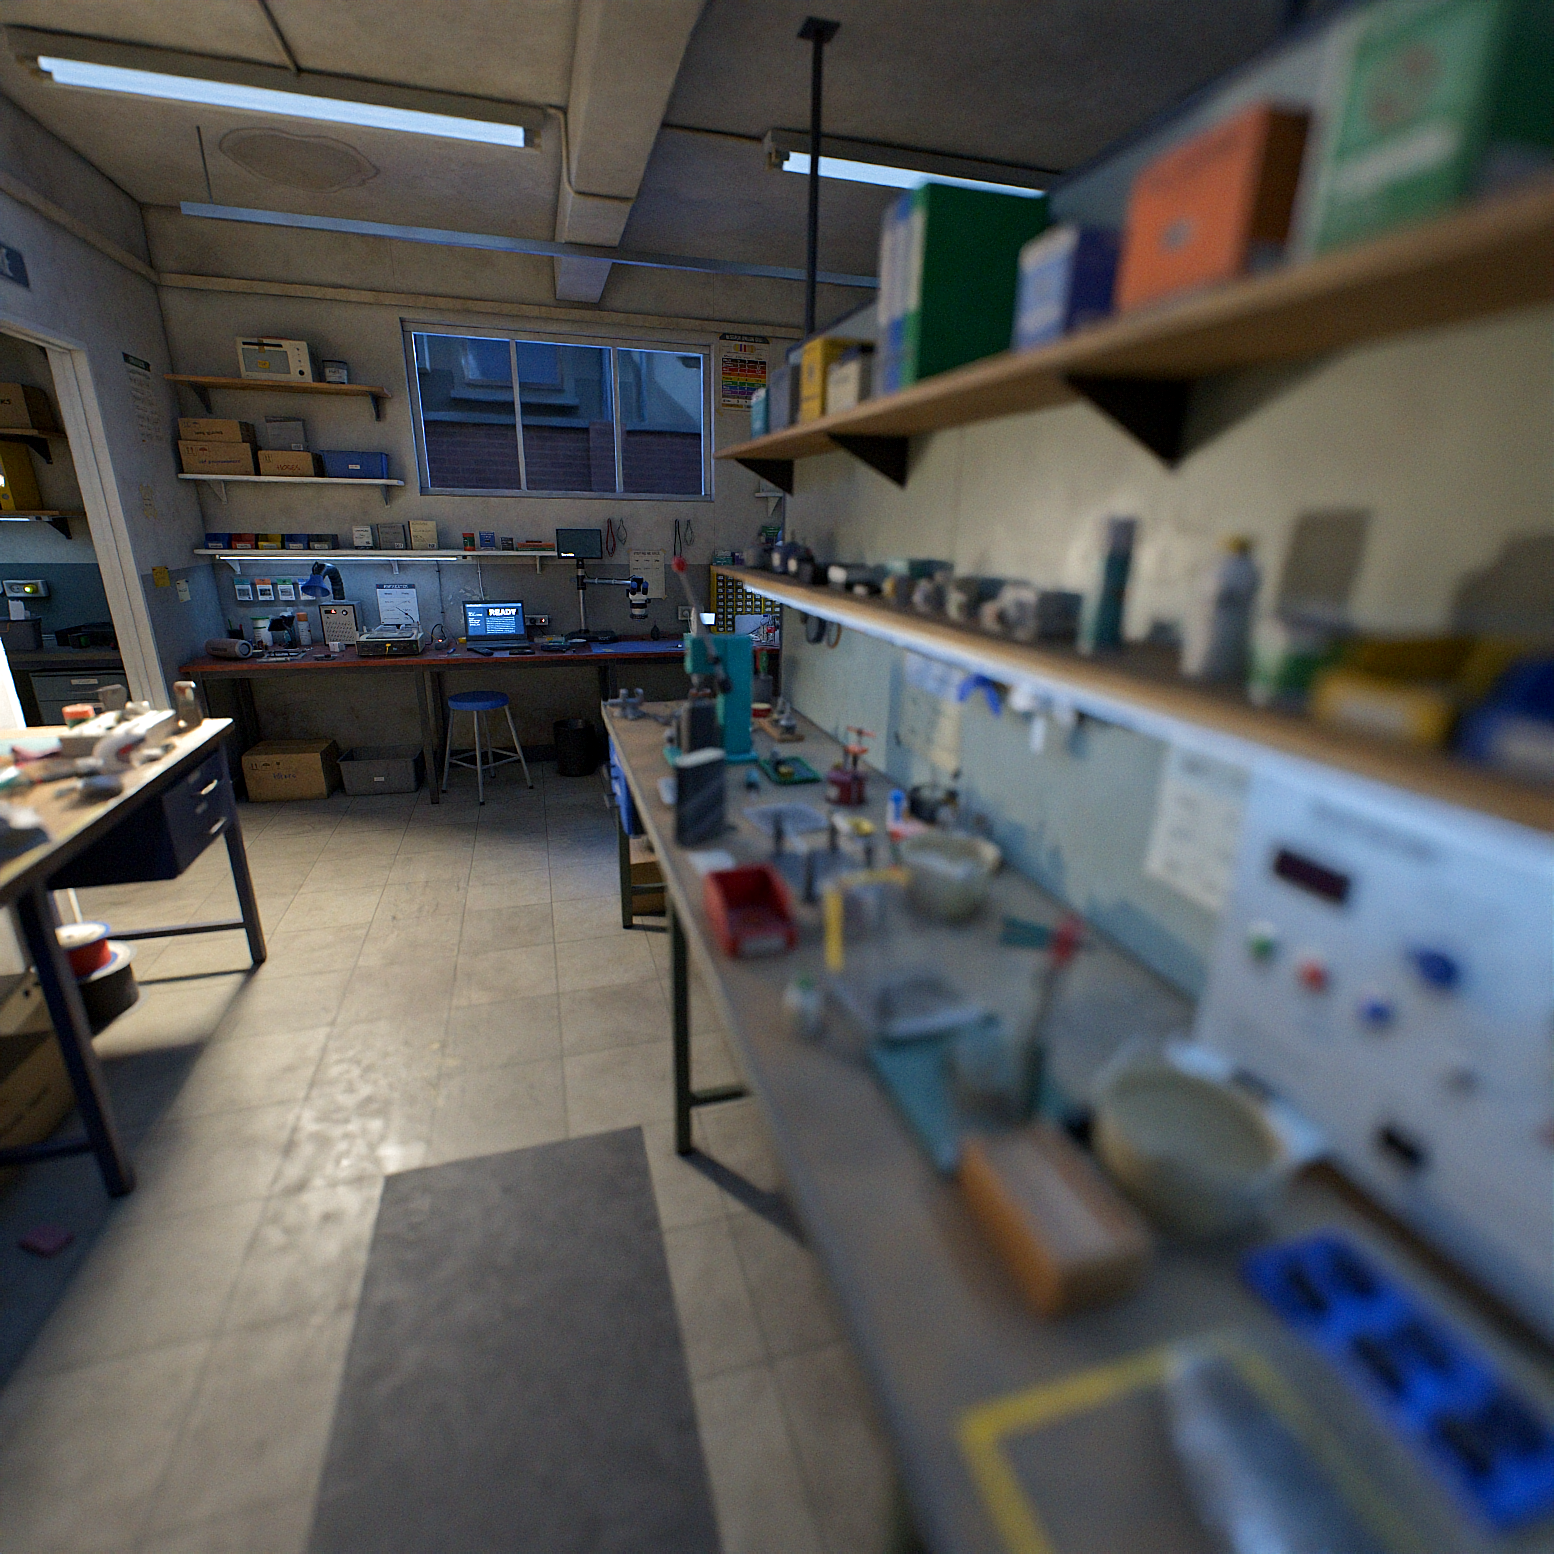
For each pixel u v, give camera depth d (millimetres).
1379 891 700
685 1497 1250
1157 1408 593
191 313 3803
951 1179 795
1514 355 703
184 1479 1265
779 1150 831
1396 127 595
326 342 3987
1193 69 2408
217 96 2519
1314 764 655
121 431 3299
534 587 4628
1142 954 1207
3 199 2635
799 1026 1006
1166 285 821
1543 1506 527
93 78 2428
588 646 4401
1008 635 1170
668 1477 1276
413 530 4222
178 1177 1835
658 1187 1832
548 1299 1561
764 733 2425
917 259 1229
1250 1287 688
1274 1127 737
